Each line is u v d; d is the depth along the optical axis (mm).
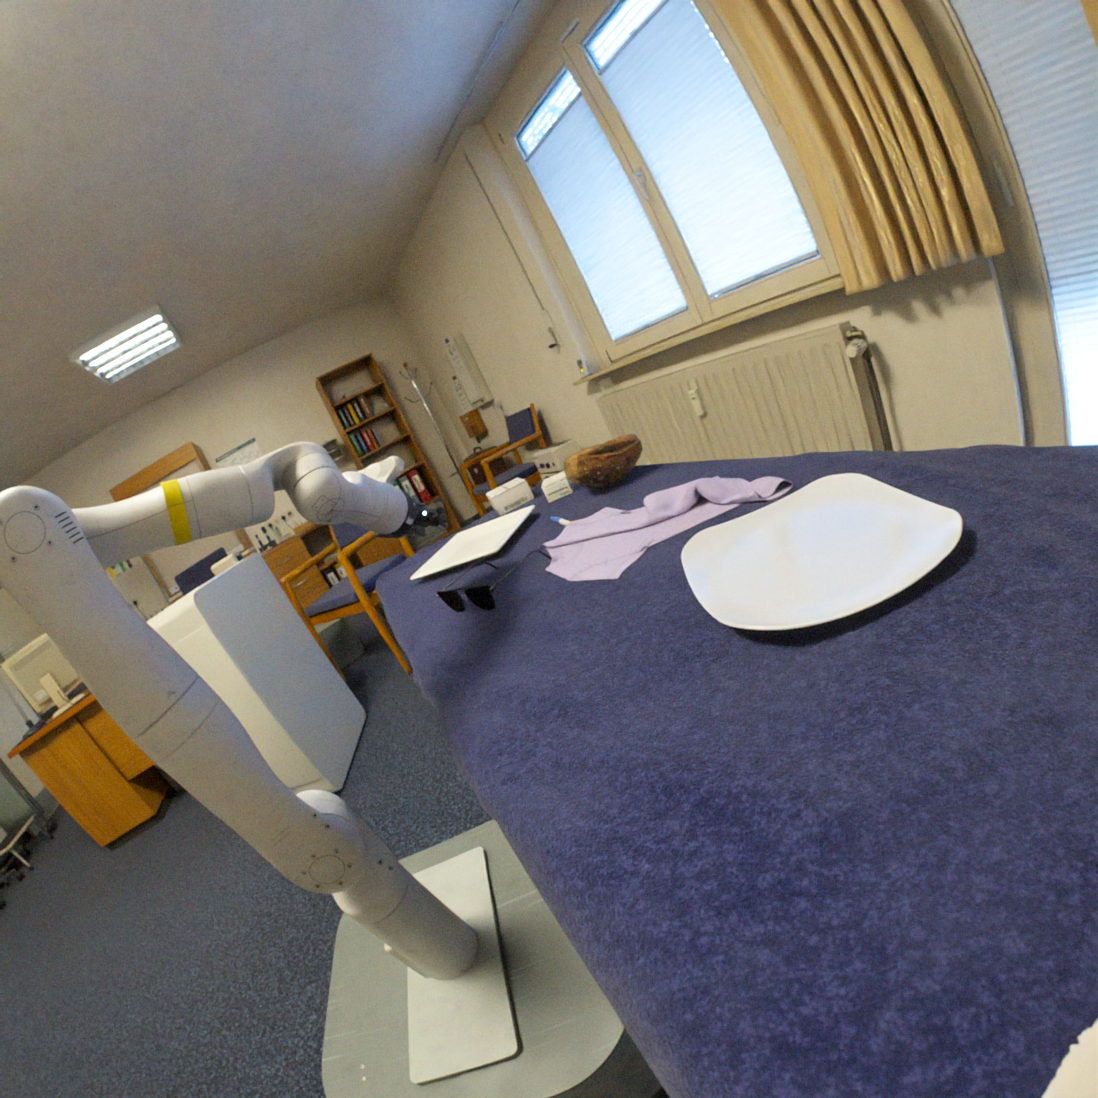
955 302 990
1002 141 686
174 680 338
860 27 640
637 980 177
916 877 153
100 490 3151
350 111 1573
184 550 3284
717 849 224
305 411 4022
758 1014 134
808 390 1452
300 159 1730
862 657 294
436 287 3436
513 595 712
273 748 1383
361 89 1463
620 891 221
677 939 182
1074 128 538
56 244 1205
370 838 490
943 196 759
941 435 1230
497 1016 412
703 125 1327
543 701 424
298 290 3159
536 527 1004
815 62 774
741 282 1626
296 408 3979
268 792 371
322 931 930
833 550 413
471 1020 415
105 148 988
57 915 1219
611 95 1496
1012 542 291
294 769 1414
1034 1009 80
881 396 1347
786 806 223
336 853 395
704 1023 143
